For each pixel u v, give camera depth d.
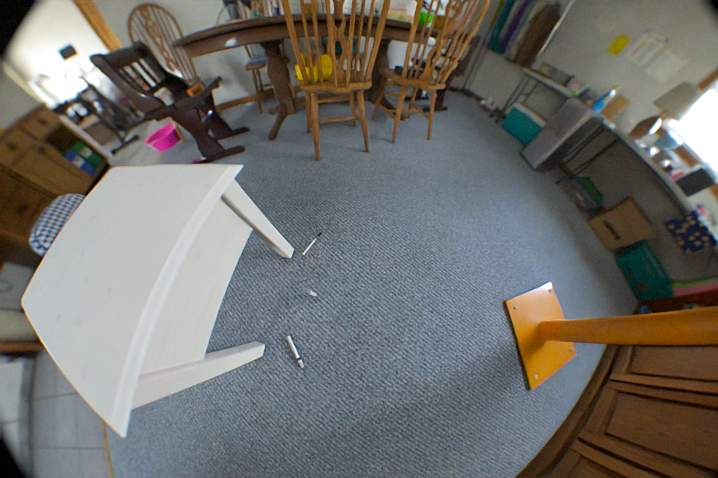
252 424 0.409
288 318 0.602
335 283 0.683
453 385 0.532
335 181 0.940
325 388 0.504
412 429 0.455
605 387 0.412
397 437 0.440
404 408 0.490
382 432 0.446
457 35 0.546
